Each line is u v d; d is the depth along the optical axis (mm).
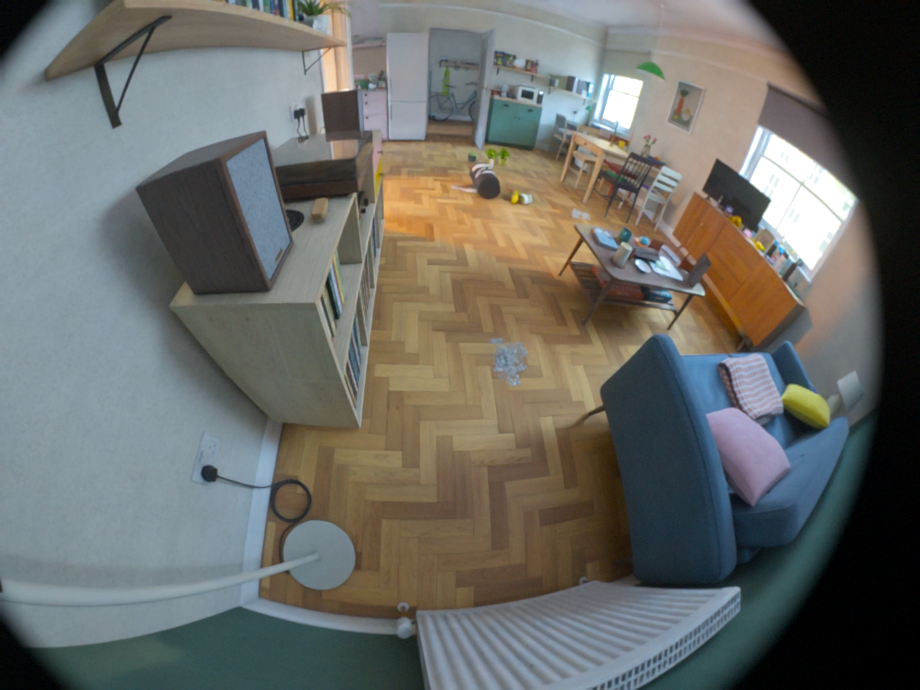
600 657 180
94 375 303
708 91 985
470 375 1296
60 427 215
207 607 436
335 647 442
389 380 1286
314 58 1052
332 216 670
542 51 2657
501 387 1253
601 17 1598
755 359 693
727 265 1353
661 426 623
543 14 2080
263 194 429
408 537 873
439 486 993
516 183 2810
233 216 362
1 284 112
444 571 787
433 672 261
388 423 1159
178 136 421
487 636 386
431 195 2473
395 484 1002
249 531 762
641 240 1337
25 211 129
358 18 2486
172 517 442
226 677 199
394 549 844
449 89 4986
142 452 400
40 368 189
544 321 1500
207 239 392
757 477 286
